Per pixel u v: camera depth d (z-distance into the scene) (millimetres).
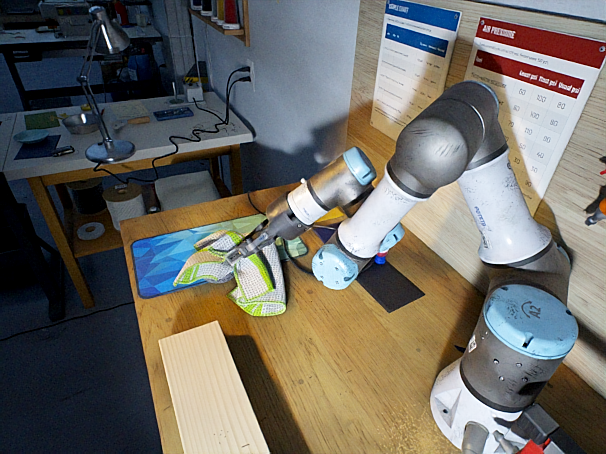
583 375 582
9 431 1355
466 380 475
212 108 1847
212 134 1603
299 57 1192
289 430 507
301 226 632
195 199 1921
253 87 1613
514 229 477
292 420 518
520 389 424
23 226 1545
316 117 1188
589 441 511
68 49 2962
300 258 783
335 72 1029
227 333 628
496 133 447
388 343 624
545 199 568
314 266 535
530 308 417
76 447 1322
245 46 1595
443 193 752
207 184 2049
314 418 521
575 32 479
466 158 371
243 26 1509
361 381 568
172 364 536
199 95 1874
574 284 560
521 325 398
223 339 572
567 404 552
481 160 450
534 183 573
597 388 567
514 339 394
